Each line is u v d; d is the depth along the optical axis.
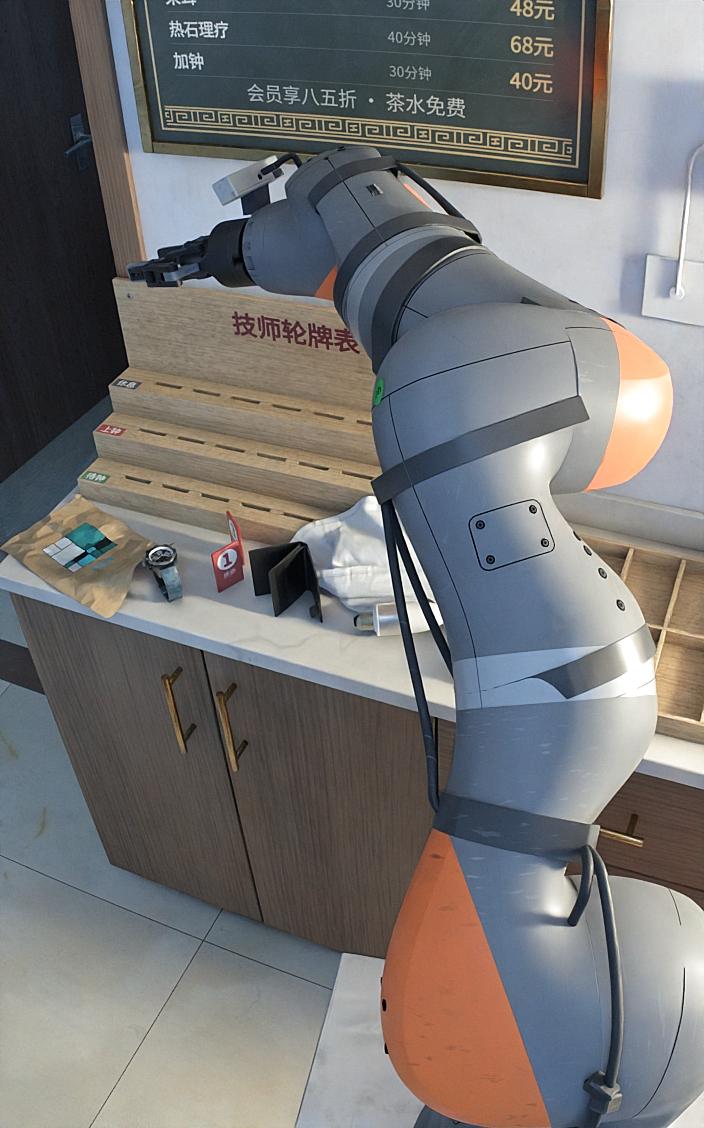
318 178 0.999
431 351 0.704
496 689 0.688
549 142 1.276
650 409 0.739
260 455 1.649
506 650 0.685
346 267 0.923
